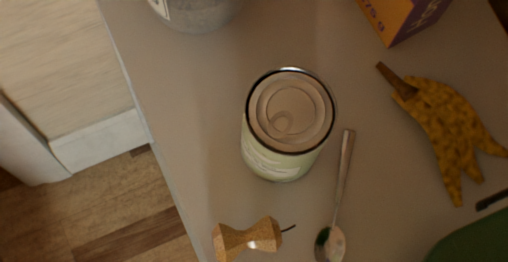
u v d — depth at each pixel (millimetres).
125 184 1444
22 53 913
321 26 687
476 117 653
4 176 1433
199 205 634
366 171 649
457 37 690
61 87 1068
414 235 635
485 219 458
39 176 1373
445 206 643
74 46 958
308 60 677
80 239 1409
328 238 629
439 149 643
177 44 676
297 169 596
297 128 547
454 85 676
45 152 1235
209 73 669
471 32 692
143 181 1447
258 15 687
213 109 659
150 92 661
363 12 691
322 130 548
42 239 1406
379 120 663
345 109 665
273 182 643
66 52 965
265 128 546
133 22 680
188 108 658
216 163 645
